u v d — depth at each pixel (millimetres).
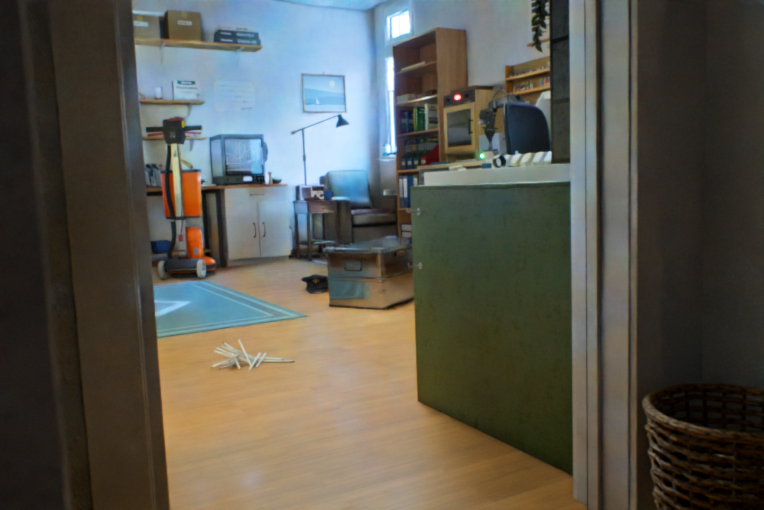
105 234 825
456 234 1942
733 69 1326
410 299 4118
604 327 1374
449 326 2013
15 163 277
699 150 1387
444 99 5951
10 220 278
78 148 803
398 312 3763
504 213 1748
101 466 843
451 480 1614
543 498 1505
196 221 6784
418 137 6516
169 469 1741
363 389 2363
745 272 1341
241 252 6424
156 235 6604
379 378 2490
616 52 1289
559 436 1640
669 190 1350
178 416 2151
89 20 798
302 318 3679
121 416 850
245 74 6917
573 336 1459
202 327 3527
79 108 800
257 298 4403
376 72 7653
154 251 6383
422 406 2159
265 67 7014
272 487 1613
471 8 6073
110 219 826
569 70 1520
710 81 1371
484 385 1887
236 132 6916
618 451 1370
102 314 830
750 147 1310
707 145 1389
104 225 823
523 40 5523
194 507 1526
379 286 3842
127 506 862
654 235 1314
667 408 1398
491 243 1806
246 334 3338
